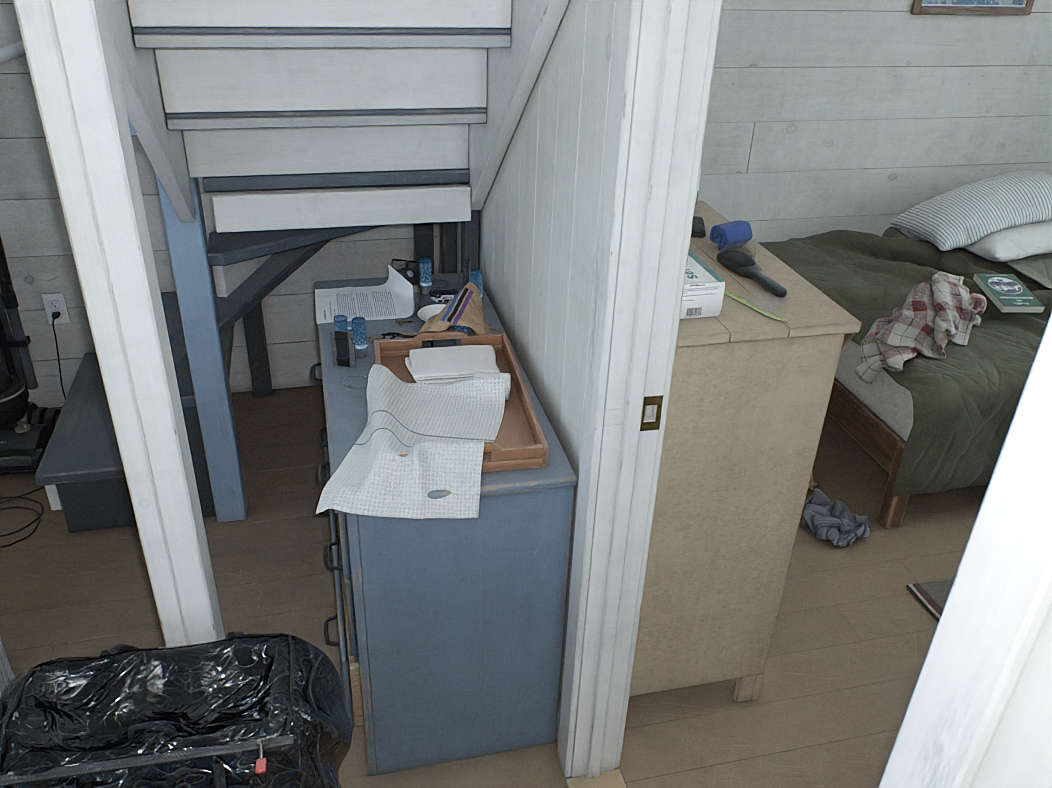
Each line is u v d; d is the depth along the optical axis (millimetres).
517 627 1857
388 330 2186
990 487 618
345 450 1721
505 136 1988
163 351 1345
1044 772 614
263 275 2771
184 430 1472
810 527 2787
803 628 2429
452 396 1887
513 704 1975
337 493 1587
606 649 1792
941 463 2686
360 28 1693
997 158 3718
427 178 2333
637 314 1415
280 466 3009
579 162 1534
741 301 1734
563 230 1669
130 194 1205
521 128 1921
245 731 1311
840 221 3689
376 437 1678
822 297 1775
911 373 2657
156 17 1602
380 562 1684
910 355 2677
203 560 1548
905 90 3461
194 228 2274
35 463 2893
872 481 3054
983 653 639
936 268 3325
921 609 2511
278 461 3034
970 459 2711
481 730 1993
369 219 2320
